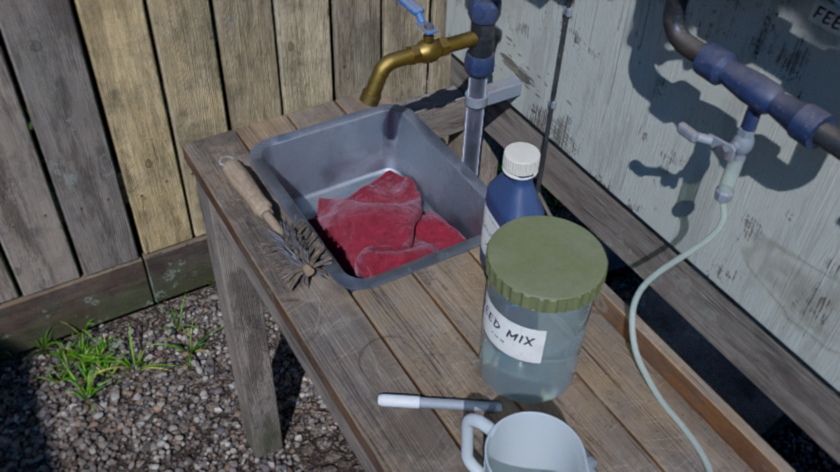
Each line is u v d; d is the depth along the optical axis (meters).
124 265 1.890
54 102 1.569
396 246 1.140
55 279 1.816
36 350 1.903
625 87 1.021
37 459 1.687
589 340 0.980
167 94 1.686
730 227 0.945
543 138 1.235
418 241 1.190
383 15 1.851
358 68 1.894
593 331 0.990
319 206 1.276
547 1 1.099
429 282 1.040
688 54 0.802
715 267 0.988
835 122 0.715
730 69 0.765
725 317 1.020
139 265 1.910
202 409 1.795
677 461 0.865
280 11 1.702
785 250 0.886
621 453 0.870
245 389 1.549
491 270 0.813
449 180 1.229
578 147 1.146
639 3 0.953
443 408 0.895
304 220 1.111
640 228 1.106
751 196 0.902
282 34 1.738
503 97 1.210
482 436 0.879
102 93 1.611
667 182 1.012
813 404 0.941
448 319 1.004
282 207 1.132
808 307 0.884
